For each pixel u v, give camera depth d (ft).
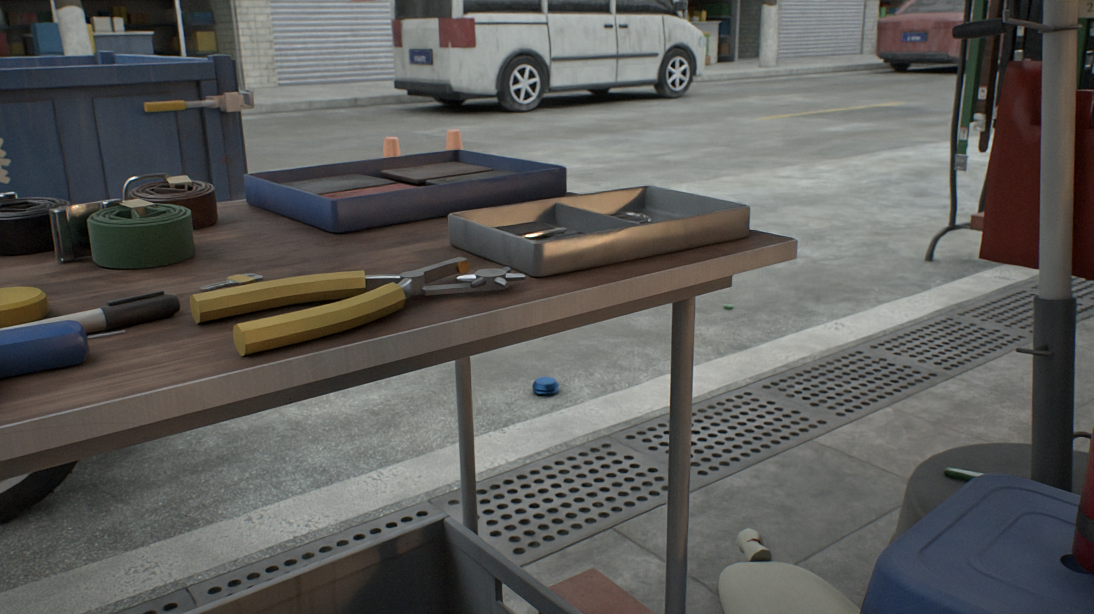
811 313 9.663
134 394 1.642
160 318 2.067
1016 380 7.774
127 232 2.478
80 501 6.065
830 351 8.540
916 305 9.855
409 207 3.032
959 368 8.068
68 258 2.599
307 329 1.866
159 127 5.557
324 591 3.705
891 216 14.348
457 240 2.655
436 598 4.086
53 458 1.672
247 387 1.753
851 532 5.524
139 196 2.967
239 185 5.967
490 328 2.076
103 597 5.020
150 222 2.506
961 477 4.727
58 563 5.356
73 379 1.719
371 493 6.089
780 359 8.358
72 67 5.170
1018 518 2.856
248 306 2.066
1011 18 3.835
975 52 10.857
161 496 6.109
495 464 6.458
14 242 2.688
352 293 2.170
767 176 18.303
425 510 5.868
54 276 2.459
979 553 2.672
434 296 2.205
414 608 4.019
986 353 8.486
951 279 10.817
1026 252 4.522
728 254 2.549
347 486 6.189
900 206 15.102
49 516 5.883
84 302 2.214
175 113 5.597
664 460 6.476
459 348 2.172
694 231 2.602
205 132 5.720
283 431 7.066
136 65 5.368
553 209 2.894
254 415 7.372
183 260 2.600
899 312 9.631
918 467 4.910
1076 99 4.216
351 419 7.259
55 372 1.756
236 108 5.723
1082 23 9.797
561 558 5.307
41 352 1.733
